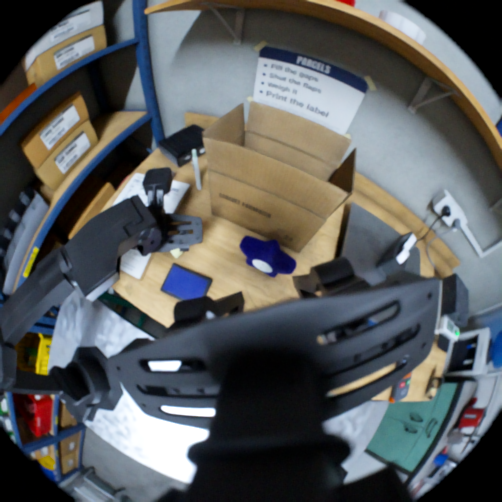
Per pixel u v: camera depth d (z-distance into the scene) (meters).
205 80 0.430
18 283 0.262
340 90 0.316
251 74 0.375
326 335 0.100
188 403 0.061
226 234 0.459
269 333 0.053
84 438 0.574
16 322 0.068
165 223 0.295
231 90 0.449
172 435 0.311
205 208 0.481
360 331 0.052
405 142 0.331
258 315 0.053
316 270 0.092
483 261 0.336
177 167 0.530
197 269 0.421
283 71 0.333
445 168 0.286
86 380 0.270
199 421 0.062
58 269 0.120
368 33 0.097
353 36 0.145
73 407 0.234
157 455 0.267
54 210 0.367
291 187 0.282
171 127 0.679
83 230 0.143
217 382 0.057
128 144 0.880
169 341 0.057
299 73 0.321
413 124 0.267
